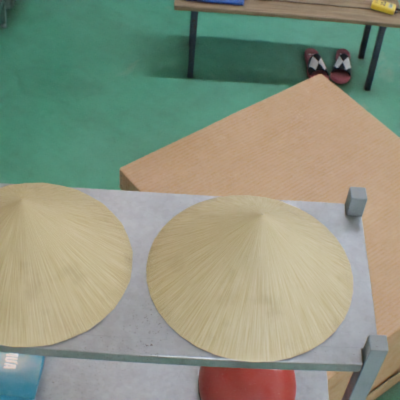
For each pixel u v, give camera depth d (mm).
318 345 1528
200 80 4198
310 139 3171
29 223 1501
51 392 1914
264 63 4322
